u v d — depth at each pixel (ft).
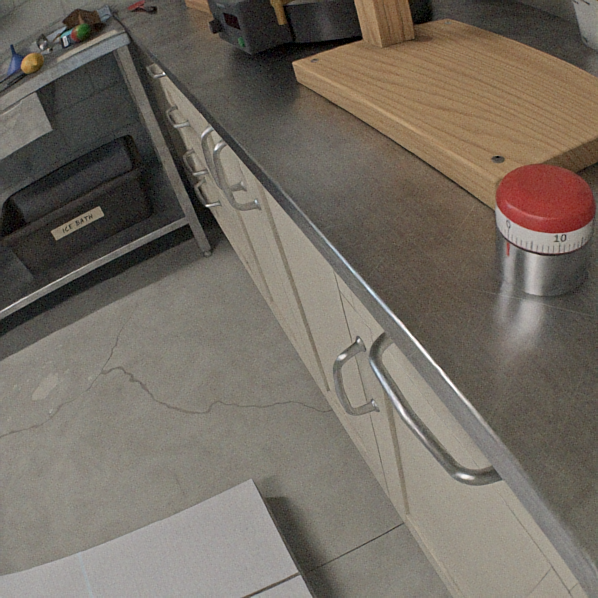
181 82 2.411
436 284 1.067
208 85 2.261
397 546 3.487
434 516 2.311
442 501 2.030
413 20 2.304
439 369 0.922
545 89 1.405
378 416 2.357
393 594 3.223
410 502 2.750
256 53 2.463
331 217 1.310
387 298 1.072
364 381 2.296
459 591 2.502
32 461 4.750
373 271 1.138
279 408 4.616
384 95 1.551
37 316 6.461
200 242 6.251
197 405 4.842
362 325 1.873
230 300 5.770
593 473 0.697
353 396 2.749
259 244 3.687
